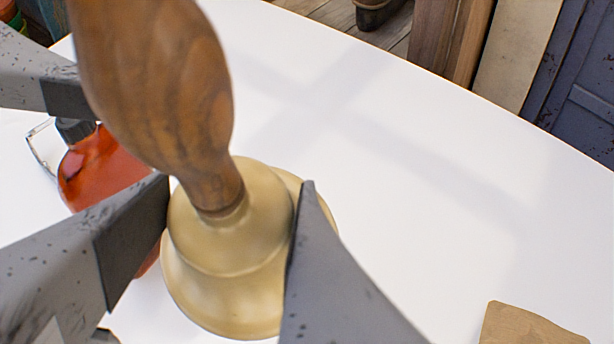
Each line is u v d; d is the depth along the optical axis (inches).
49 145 22.94
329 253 3.88
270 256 5.46
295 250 3.98
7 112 25.10
